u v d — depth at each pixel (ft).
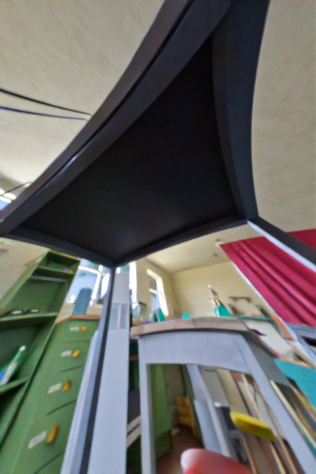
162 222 2.283
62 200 1.798
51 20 4.394
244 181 1.538
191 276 18.500
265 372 2.202
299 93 5.878
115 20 4.354
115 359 3.859
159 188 1.736
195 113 1.176
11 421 4.790
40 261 6.040
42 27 4.463
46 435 4.535
